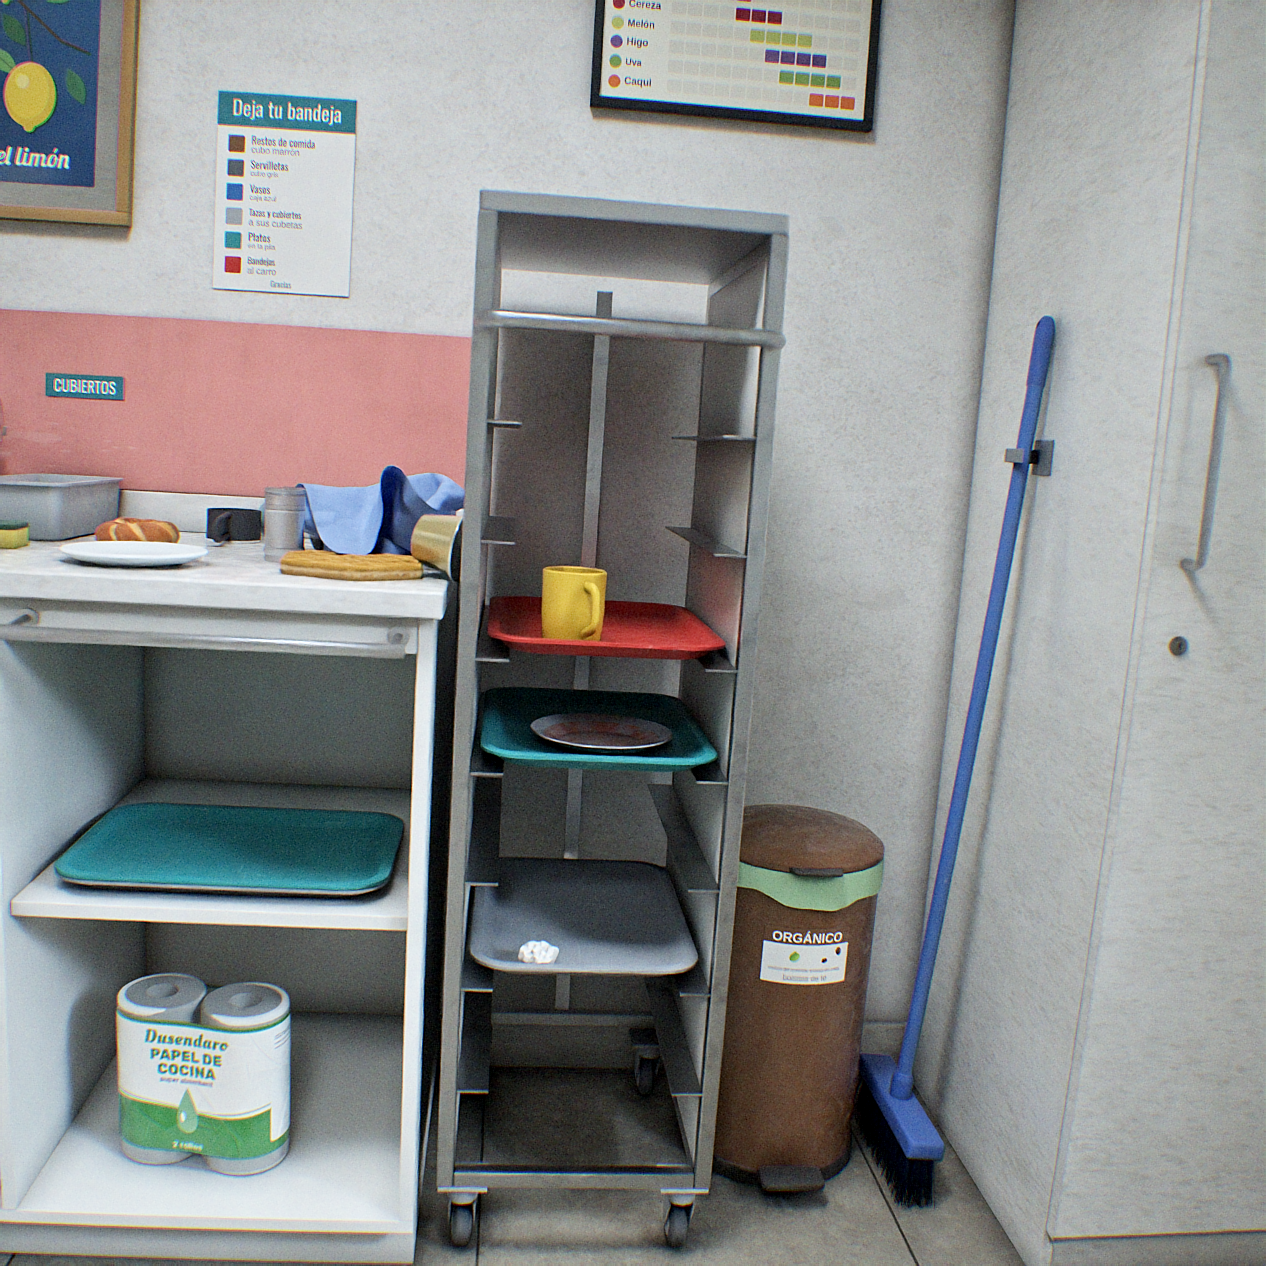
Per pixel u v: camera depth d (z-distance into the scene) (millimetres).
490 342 1356
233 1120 1509
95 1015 1699
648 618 1807
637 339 1888
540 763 1462
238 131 1783
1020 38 1820
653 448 1917
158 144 1778
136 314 1814
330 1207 1477
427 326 1856
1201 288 1346
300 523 1516
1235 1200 1545
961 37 1858
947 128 1879
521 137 1824
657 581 1952
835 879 1675
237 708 1899
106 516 1766
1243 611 1413
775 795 2027
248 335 1828
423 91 1801
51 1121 1530
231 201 1798
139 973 1912
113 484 1781
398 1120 1685
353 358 1848
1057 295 1665
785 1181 1691
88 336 1807
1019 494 1683
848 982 1725
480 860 1531
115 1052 1797
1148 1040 1493
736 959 1724
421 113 1805
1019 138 1814
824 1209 1700
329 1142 1618
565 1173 1527
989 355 1903
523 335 1872
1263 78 1315
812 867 1667
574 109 1825
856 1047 1778
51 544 1557
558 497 1916
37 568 1307
